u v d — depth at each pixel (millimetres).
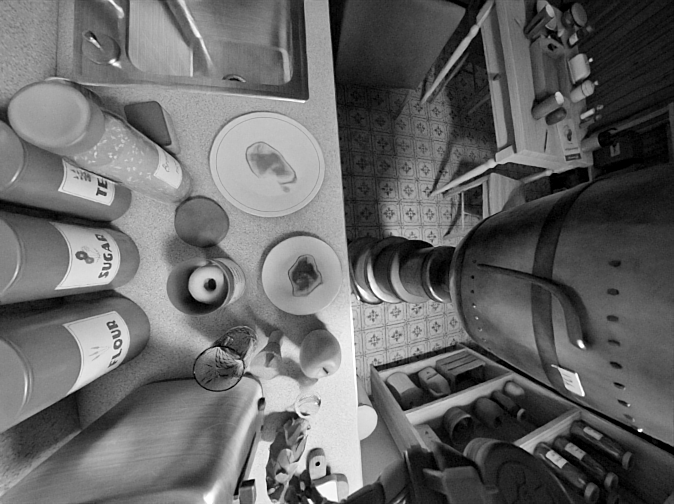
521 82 784
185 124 317
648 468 584
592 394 170
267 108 354
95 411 277
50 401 175
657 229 127
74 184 212
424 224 1499
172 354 310
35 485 141
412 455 163
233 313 337
